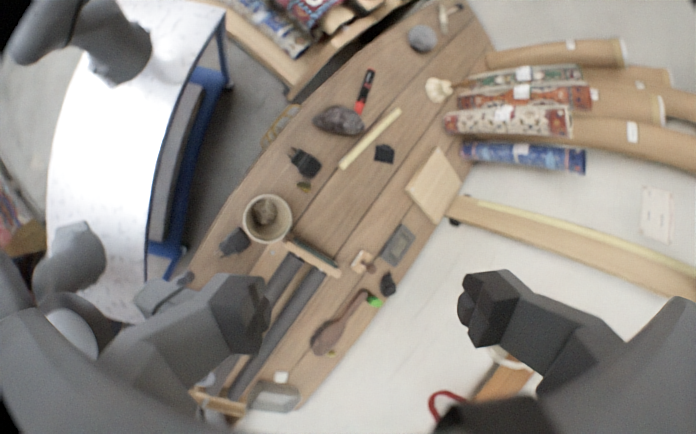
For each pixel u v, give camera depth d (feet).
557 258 1.425
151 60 0.944
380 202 2.047
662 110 0.540
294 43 2.603
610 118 1.043
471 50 2.147
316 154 1.647
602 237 1.087
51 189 0.625
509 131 1.609
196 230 3.466
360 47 4.000
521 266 1.643
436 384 1.573
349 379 2.164
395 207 2.146
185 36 1.025
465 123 1.938
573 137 1.426
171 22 0.892
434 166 2.178
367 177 1.916
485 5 1.833
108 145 0.955
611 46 0.807
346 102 1.640
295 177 1.616
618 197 1.136
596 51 1.004
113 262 1.164
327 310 2.067
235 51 2.896
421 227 2.391
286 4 1.507
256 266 1.586
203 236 3.560
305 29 2.739
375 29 3.433
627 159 1.120
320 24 1.770
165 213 2.355
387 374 1.931
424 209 2.262
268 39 2.647
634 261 0.803
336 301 2.091
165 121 1.202
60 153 0.630
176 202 2.632
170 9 0.822
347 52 3.913
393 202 2.119
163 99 1.133
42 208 1.258
